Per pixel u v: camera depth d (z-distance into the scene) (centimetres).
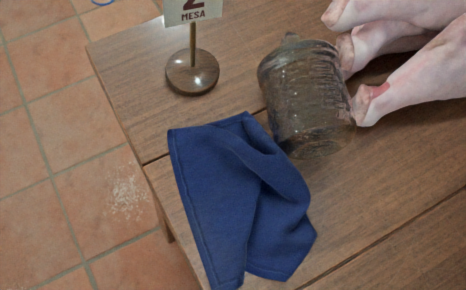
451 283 35.6
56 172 120.5
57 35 143.6
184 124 42.6
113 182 119.3
